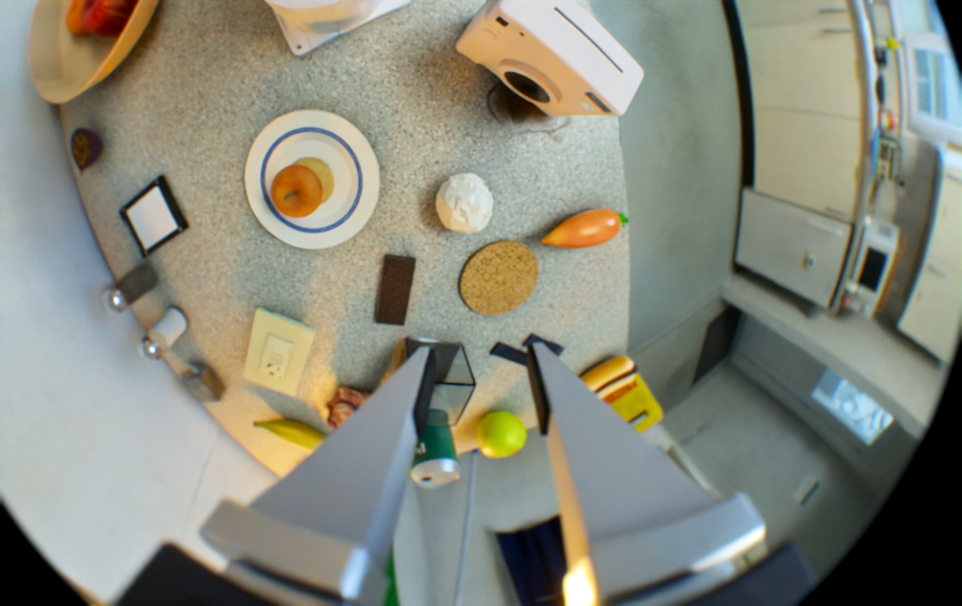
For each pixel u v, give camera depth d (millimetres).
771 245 1211
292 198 234
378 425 63
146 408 241
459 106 301
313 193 234
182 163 260
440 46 281
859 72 404
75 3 127
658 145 1208
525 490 992
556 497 912
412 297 348
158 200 257
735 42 1119
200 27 226
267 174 274
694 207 1358
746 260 1435
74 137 189
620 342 444
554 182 341
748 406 1577
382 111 289
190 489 227
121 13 157
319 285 324
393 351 364
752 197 1310
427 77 287
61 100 141
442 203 291
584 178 347
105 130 222
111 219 250
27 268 125
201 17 223
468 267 343
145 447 202
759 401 1538
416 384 79
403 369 87
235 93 255
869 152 457
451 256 342
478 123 308
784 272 1120
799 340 936
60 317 160
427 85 290
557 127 324
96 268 245
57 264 176
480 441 384
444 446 327
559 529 749
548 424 66
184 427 291
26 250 128
